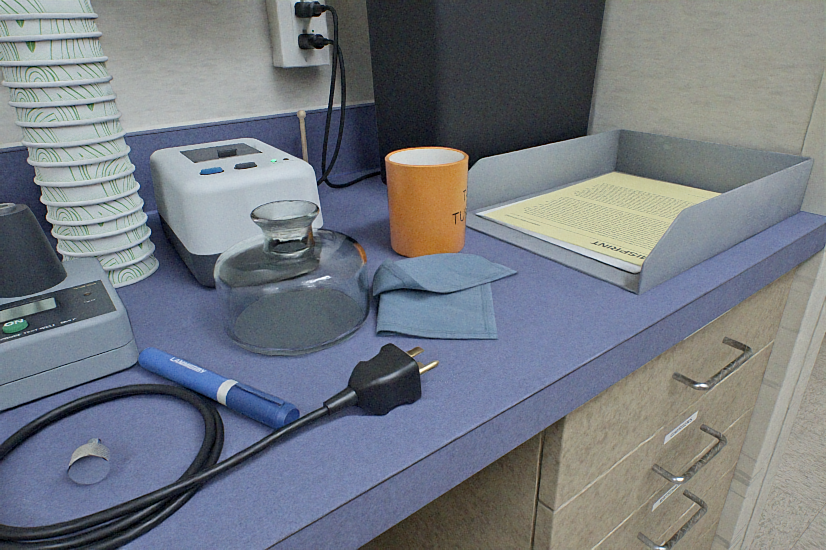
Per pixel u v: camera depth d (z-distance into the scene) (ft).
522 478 1.595
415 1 2.001
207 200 1.473
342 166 2.751
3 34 1.311
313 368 1.216
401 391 1.062
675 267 1.578
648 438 1.796
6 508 0.876
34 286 1.261
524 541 1.677
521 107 2.317
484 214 2.078
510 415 1.095
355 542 0.927
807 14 1.928
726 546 2.796
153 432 1.035
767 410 2.430
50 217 1.541
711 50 2.216
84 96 1.419
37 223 1.276
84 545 0.792
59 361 1.124
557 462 1.456
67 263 1.422
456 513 1.983
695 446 2.119
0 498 0.895
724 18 2.145
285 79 2.509
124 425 1.055
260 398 1.034
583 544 1.741
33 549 0.777
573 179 2.502
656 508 2.077
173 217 1.652
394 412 1.073
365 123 2.750
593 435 1.517
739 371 2.149
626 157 2.611
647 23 2.396
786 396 2.463
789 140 2.081
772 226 1.958
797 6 1.945
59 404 1.119
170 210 1.672
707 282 1.560
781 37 2.010
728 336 1.933
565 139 2.573
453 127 2.126
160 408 1.100
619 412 1.573
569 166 2.452
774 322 2.222
